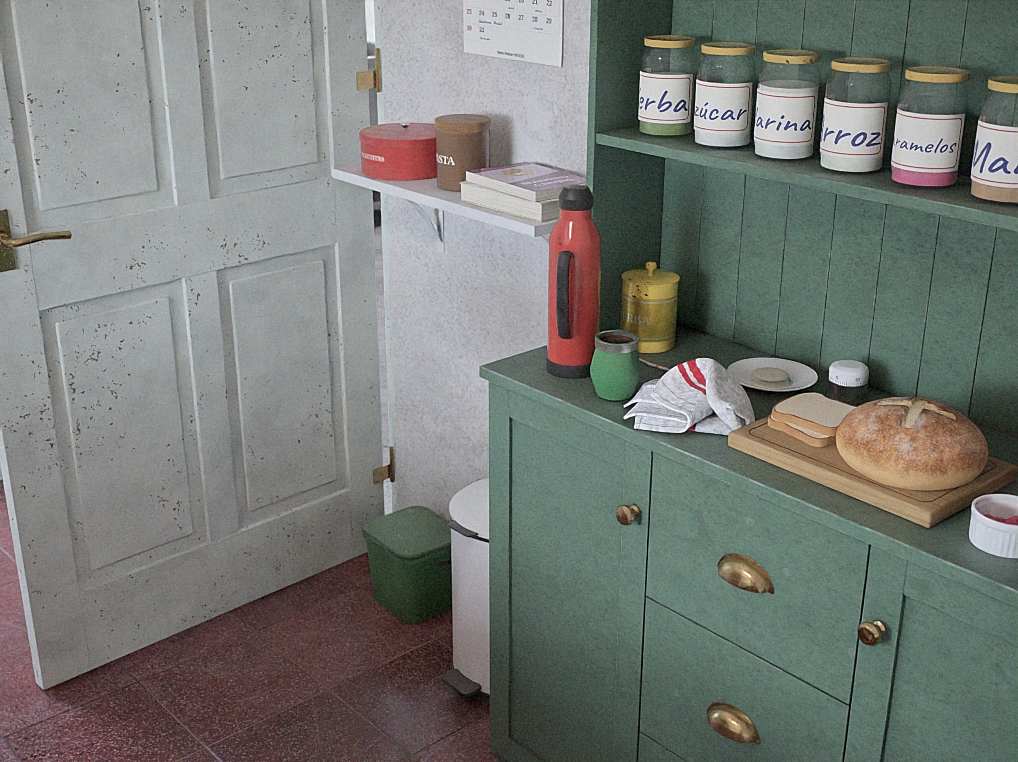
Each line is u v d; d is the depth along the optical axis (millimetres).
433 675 2842
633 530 2012
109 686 2802
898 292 2015
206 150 2702
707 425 1922
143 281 2670
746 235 2218
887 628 1677
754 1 2085
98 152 2529
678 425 1919
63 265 2537
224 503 2976
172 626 2969
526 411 2143
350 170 2765
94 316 2621
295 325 2985
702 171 2257
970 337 1938
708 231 2281
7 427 2548
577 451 2080
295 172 2874
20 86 2393
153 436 2799
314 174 2912
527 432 2168
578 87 2464
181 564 2938
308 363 3043
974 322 1927
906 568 1631
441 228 2899
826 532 1715
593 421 2002
